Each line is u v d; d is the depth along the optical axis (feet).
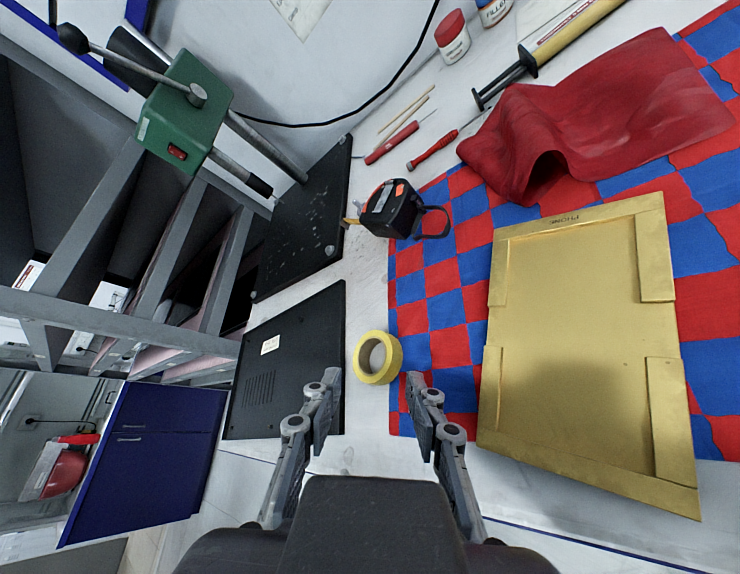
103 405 6.372
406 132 1.211
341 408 0.916
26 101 1.638
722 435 0.390
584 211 0.585
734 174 0.473
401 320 0.884
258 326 1.607
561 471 0.469
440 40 1.119
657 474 0.397
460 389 0.674
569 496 0.480
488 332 0.654
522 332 0.602
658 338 0.454
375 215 0.982
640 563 1.916
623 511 0.432
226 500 5.904
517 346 0.600
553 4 0.899
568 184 0.663
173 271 3.544
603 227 0.564
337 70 1.439
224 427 1.458
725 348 0.415
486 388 0.599
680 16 0.623
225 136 1.801
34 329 1.408
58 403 6.416
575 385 0.508
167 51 1.388
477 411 0.629
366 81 1.481
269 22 1.273
